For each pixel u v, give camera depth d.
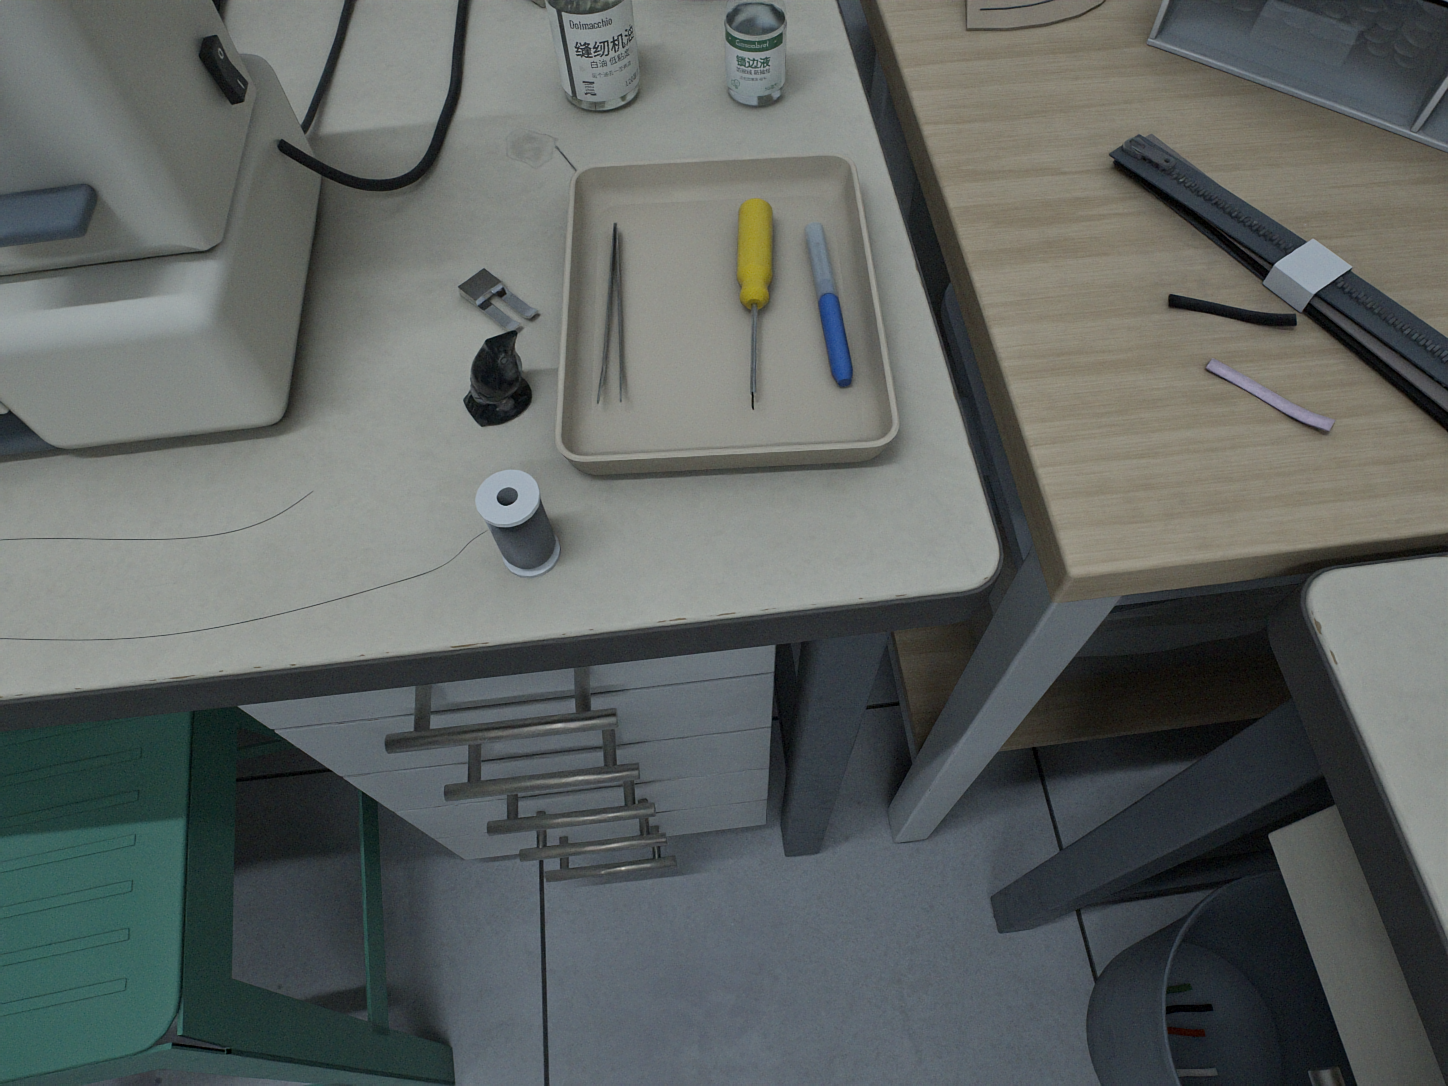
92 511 0.415
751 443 0.419
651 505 0.409
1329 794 0.475
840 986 1.000
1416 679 0.362
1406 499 0.402
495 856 1.075
